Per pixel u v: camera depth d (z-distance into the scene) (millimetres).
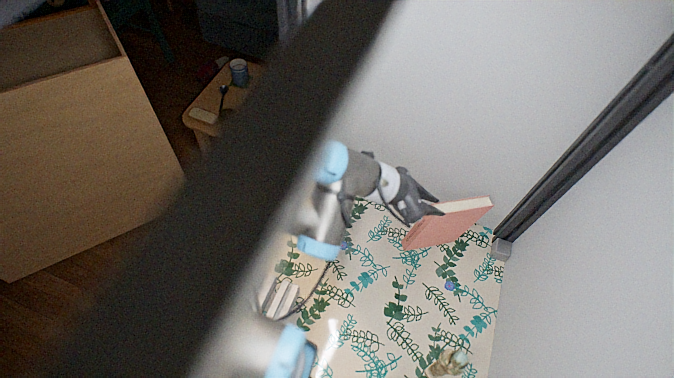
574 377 516
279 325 386
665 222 451
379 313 858
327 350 810
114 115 1319
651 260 452
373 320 849
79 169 1407
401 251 942
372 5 170
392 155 903
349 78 144
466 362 647
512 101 670
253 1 2131
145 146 1492
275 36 2252
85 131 1305
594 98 611
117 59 1180
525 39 578
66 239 1639
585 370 499
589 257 583
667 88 520
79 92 1193
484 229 990
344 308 859
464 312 871
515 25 567
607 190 600
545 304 666
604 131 606
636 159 553
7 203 1351
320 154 126
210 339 92
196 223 108
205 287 99
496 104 687
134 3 2066
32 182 1342
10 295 1628
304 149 125
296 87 140
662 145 506
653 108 549
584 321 538
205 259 103
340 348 813
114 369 87
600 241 569
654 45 521
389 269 915
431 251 947
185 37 2591
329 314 850
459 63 649
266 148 124
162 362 89
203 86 2356
